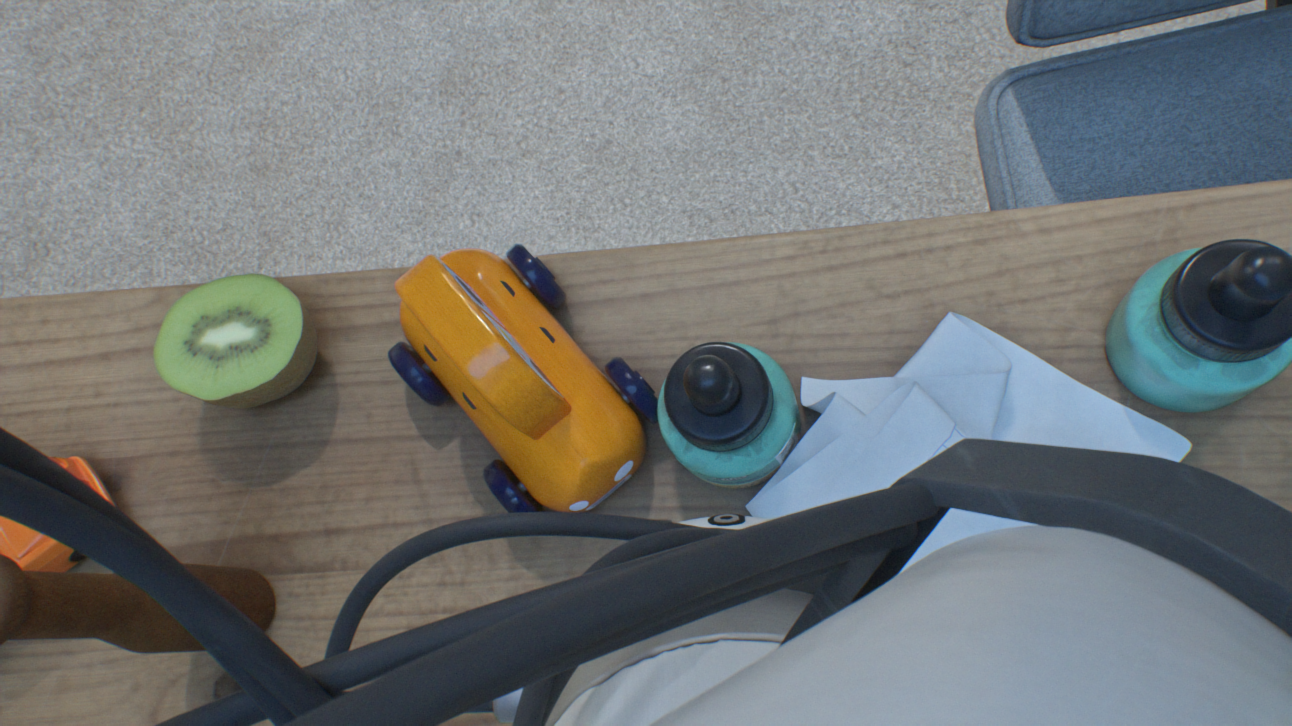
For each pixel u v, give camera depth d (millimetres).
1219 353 351
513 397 371
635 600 80
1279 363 366
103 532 106
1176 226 419
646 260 453
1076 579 73
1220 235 415
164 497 465
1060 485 109
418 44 1368
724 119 1272
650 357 443
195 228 1360
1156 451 395
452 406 453
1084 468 114
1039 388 411
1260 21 727
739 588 96
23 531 443
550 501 405
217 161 1377
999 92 747
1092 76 732
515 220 1288
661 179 1268
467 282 420
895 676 54
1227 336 346
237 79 1400
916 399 385
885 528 108
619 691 168
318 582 445
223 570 423
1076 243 424
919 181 1212
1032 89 739
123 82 1426
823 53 1269
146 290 491
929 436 387
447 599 434
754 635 172
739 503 422
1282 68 702
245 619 118
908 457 388
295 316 435
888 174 1221
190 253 1352
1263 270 326
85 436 478
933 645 58
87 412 481
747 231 1234
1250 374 365
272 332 434
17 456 103
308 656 438
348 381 464
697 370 348
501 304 418
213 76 1407
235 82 1399
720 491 425
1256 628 84
